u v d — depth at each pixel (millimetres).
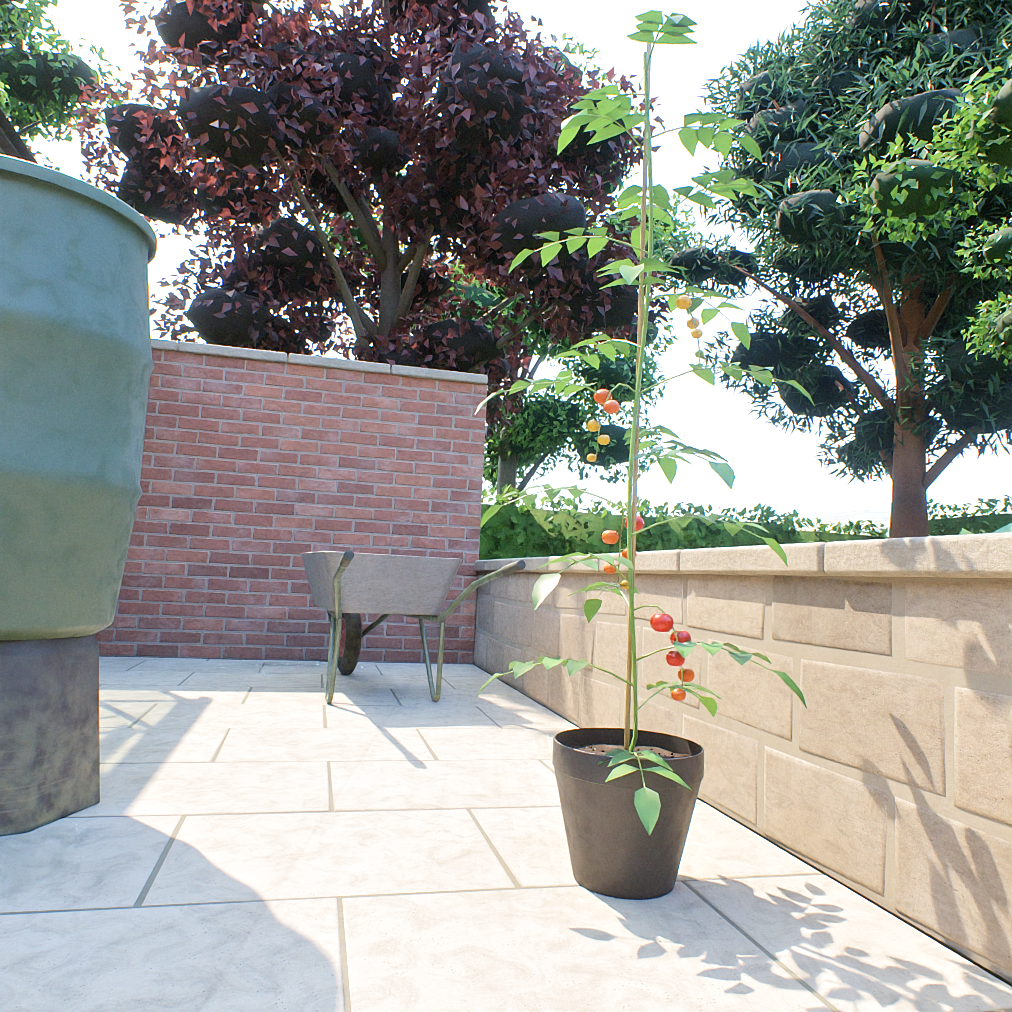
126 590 4253
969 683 1179
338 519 4556
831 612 1499
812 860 1506
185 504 4361
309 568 3524
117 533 1672
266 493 4470
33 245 1511
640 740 1527
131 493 1702
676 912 1256
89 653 1671
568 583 3053
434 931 1149
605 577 2673
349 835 1551
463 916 1204
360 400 4641
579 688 2850
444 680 3912
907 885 1265
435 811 1735
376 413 4660
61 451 1522
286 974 1007
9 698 1486
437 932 1146
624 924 1203
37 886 1239
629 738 1534
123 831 1508
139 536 4291
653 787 1271
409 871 1379
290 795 1799
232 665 4078
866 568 1373
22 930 1093
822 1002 1006
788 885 1395
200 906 1195
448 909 1227
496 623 4185
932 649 1252
